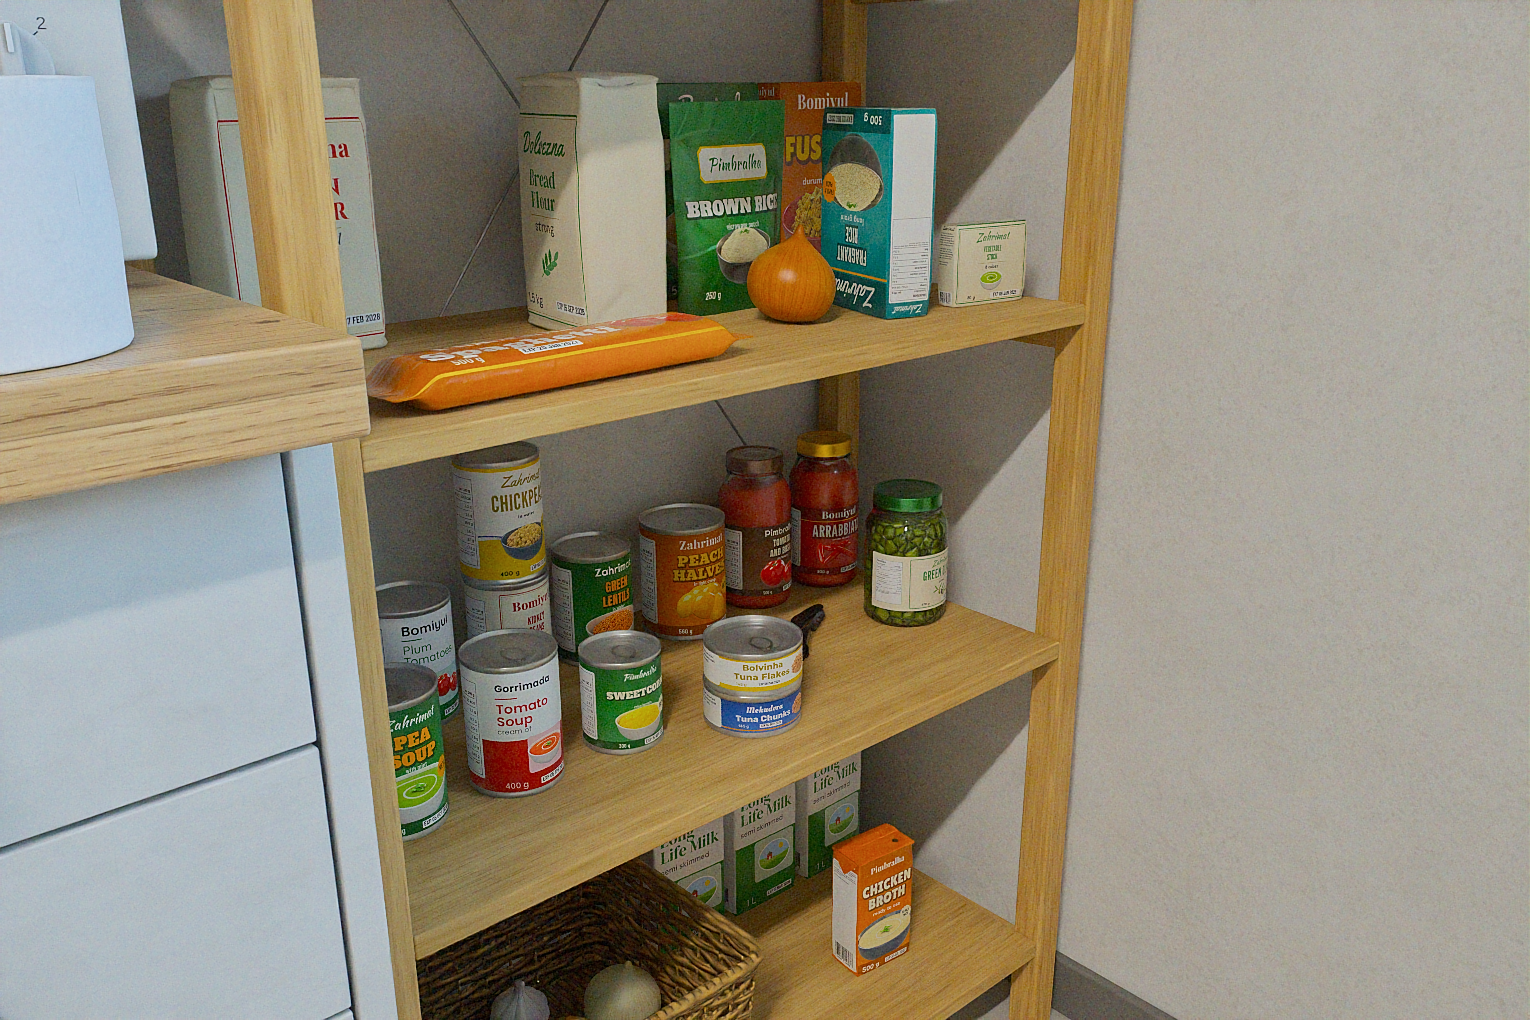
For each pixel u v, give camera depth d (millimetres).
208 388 462
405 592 1111
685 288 1098
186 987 555
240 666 537
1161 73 1126
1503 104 934
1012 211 1275
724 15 1264
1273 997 1246
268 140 651
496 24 1108
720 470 1403
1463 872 1079
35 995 512
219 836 548
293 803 568
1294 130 1051
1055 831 1343
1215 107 1096
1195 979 1311
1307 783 1169
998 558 1386
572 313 997
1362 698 1112
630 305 995
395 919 816
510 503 1095
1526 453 973
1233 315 1125
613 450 1300
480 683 966
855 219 1102
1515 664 1012
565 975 1330
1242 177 1092
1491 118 942
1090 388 1192
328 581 554
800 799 1461
